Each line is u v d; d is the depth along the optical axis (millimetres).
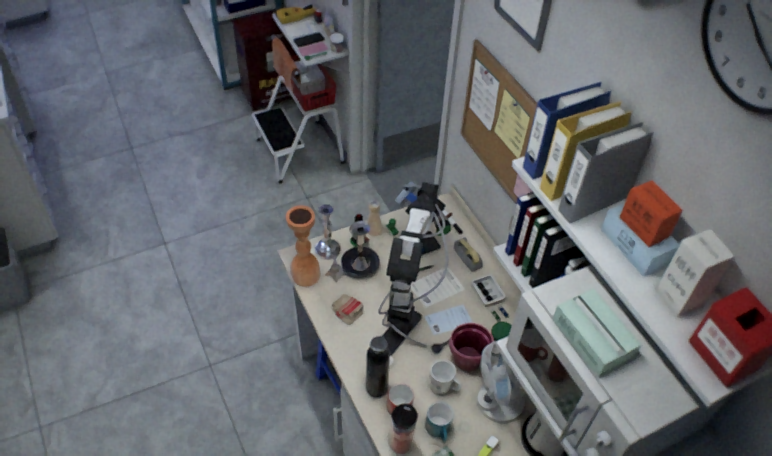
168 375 3214
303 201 3955
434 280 2658
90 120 4296
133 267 3596
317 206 3937
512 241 2185
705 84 1536
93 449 2953
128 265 3602
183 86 4546
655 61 1655
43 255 3607
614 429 1603
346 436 2771
